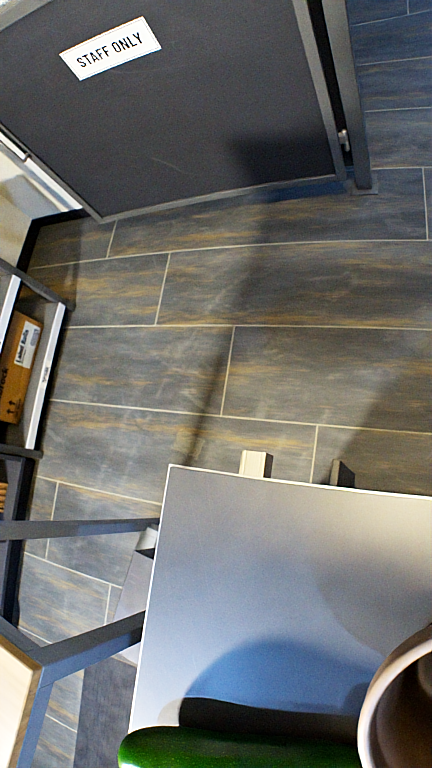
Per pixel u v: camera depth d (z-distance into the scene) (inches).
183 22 30.48
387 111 54.20
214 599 12.17
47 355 61.94
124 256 65.75
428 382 44.51
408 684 8.94
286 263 54.57
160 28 31.13
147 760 9.61
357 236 51.65
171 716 11.67
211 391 54.34
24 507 61.08
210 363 55.33
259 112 40.34
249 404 51.98
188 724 11.42
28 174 60.79
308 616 11.06
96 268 67.49
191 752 9.61
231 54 33.49
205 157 48.01
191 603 12.40
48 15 29.82
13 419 59.66
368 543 10.96
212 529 12.73
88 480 58.35
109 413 59.57
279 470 48.69
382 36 57.89
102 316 64.38
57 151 47.57
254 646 11.38
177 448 54.27
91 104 40.20
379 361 47.16
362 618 10.50
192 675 11.80
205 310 57.53
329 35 31.76
